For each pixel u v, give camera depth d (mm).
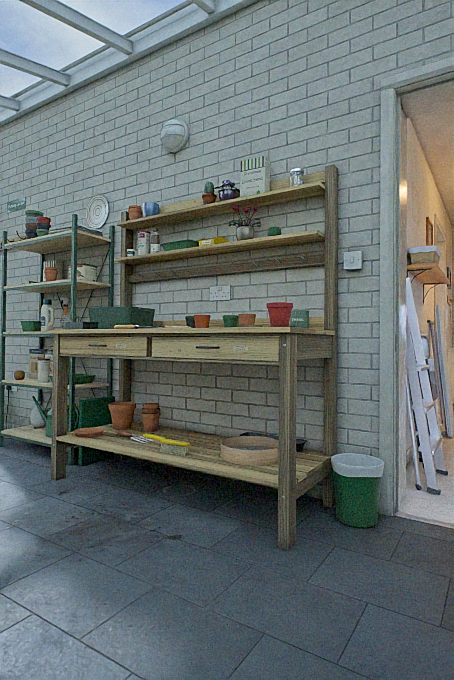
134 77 2952
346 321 2110
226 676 1012
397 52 2004
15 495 2178
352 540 1718
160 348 2013
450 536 1763
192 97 2669
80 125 3260
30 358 3309
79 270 2905
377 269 2033
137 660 1060
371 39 2071
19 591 1346
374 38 2063
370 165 2061
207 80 2608
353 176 2105
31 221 3211
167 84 2785
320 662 1059
